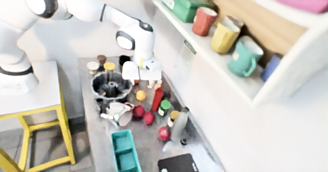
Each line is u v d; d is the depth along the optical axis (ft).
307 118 1.765
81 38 4.281
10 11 2.528
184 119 3.018
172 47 4.026
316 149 1.759
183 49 3.629
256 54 1.576
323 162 1.750
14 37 2.821
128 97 3.941
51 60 4.292
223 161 2.967
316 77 1.668
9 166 3.924
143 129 3.433
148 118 3.390
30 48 3.880
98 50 4.712
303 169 1.877
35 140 5.372
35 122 5.370
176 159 3.090
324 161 1.744
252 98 1.553
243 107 2.483
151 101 4.028
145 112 3.497
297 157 1.896
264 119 2.202
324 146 1.715
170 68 4.222
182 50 3.666
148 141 3.273
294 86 1.627
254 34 2.168
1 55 2.844
